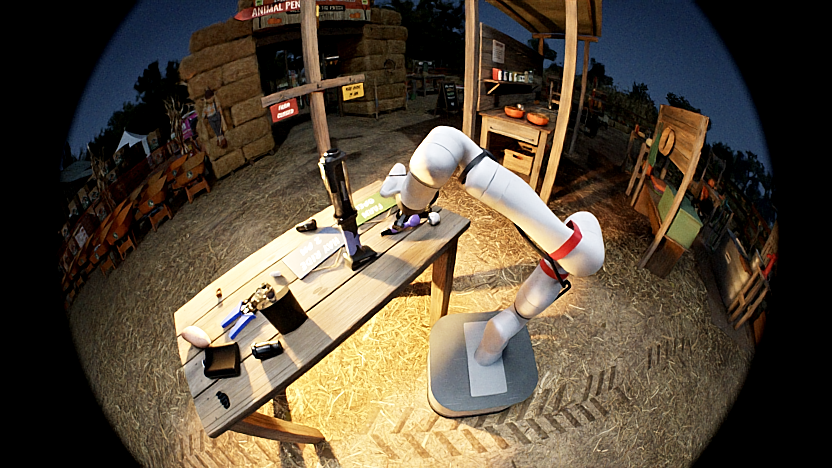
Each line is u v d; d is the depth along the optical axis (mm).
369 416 896
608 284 1418
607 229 1945
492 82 1954
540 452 653
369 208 901
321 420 849
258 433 397
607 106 13036
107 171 3046
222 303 546
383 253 731
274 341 453
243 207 2414
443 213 880
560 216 2123
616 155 4069
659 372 729
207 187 2827
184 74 1653
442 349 914
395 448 764
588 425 686
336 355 1161
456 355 889
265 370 414
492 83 1961
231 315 503
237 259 1727
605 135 5723
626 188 2726
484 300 1443
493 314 1034
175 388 687
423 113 5594
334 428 824
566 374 975
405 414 909
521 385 749
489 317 1023
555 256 359
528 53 2372
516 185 343
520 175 2145
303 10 1063
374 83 4841
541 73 3102
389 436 815
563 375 975
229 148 3026
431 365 859
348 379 1053
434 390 773
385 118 5252
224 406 301
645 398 645
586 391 854
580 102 2987
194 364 364
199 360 380
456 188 2525
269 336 488
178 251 1780
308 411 878
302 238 786
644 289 1306
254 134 3329
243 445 604
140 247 1804
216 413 282
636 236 1835
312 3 1051
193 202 2698
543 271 471
